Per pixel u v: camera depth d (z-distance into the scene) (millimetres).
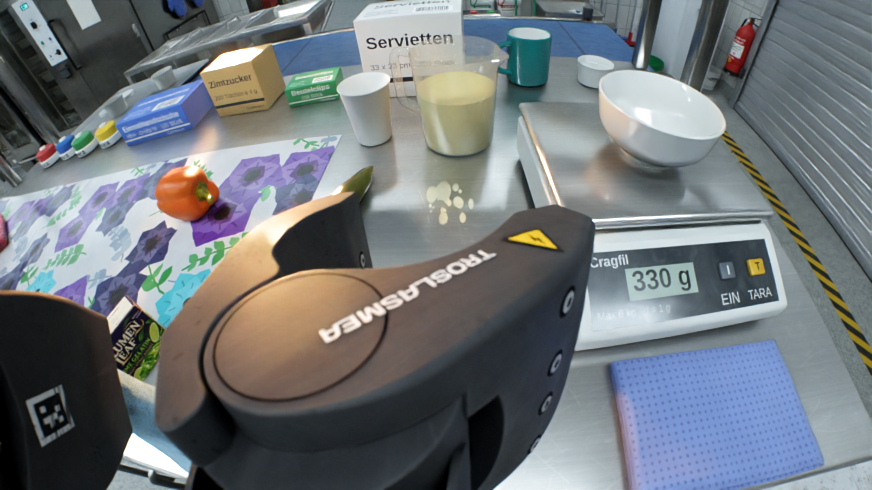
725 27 2094
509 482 242
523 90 595
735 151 1835
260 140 580
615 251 295
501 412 84
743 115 2059
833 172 1342
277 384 58
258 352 65
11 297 72
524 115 402
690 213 284
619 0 2173
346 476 55
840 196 1312
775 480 191
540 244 90
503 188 439
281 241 106
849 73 1140
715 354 266
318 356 63
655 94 347
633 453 230
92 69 1840
